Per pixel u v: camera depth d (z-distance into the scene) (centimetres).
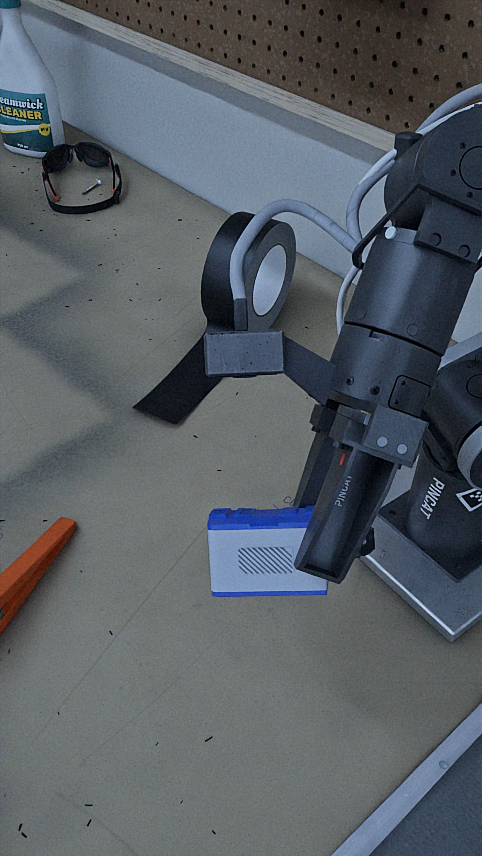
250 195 102.6
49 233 101.8
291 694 53.7
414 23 69.3
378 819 47.3
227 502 66.9
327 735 51.5
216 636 57.1
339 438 37.3
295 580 40.9
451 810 47.5
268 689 54.0
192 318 87.5
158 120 111.1
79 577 60.9
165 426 74.0
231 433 73.4
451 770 49.3
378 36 72.9
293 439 72.8
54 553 62.0
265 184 99.2
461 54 67.1
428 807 47.6
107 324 86.5
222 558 41.4
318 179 91.3
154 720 52.2
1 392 77.7
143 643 56.6
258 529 41.0
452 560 60.2
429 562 60.6
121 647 56.3
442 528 58.6
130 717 52.4
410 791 48.6
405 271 38.9
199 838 46.7
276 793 48.7
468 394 52.8
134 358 81.9
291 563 40.8
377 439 34.7
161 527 64.8
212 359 39.4
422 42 72.4
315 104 82.5
